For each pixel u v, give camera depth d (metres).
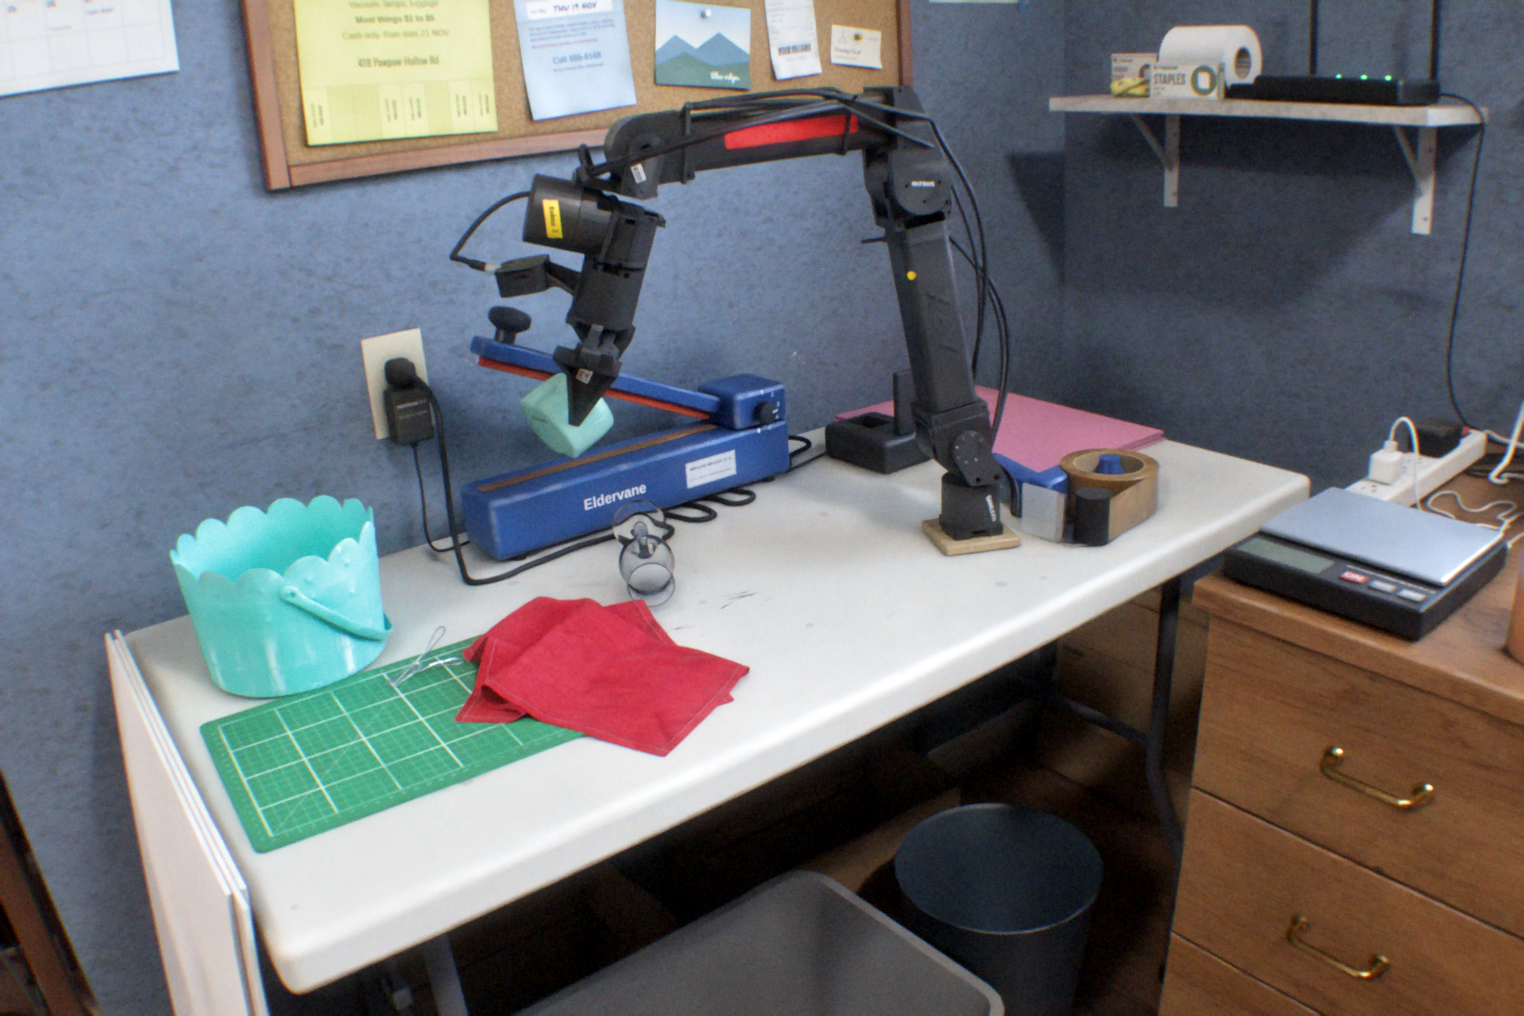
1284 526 1.076
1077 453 1.309
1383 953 1.006
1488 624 0.946
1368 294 1.508
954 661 1.006
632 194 0.994
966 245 1.771
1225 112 1.401
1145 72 1.601
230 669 0.977
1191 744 1.861
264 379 1.189
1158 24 1.648
